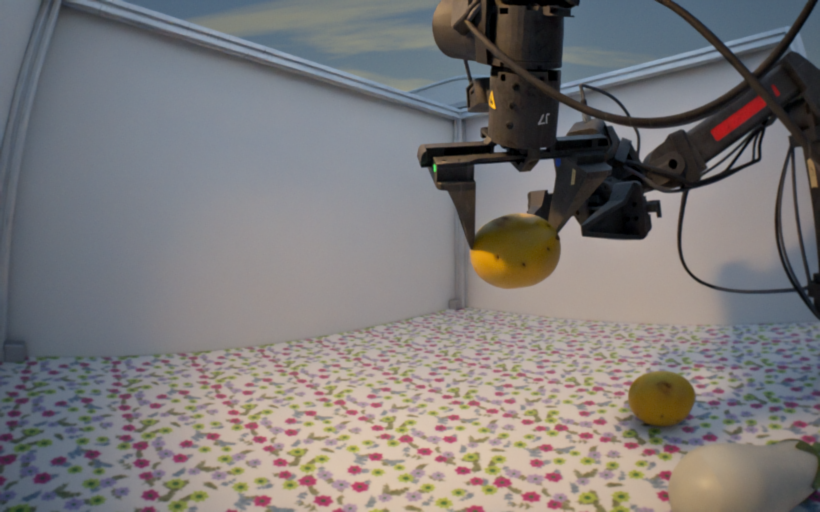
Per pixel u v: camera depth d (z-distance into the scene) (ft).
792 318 1.746
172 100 2.160
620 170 1.490
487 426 1.303
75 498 0.573
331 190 2.904
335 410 1.435
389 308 3.048
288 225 2.580
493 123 0.990
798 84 1.274
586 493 0.807
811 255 1.767
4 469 0.557
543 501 0.804
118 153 1.863
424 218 3.568
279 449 1.074
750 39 2.262
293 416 1.339
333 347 2.317
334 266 2.772
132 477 0.735
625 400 1.367
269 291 2.359
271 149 2.610
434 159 0.960
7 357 1.118
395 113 3.566
